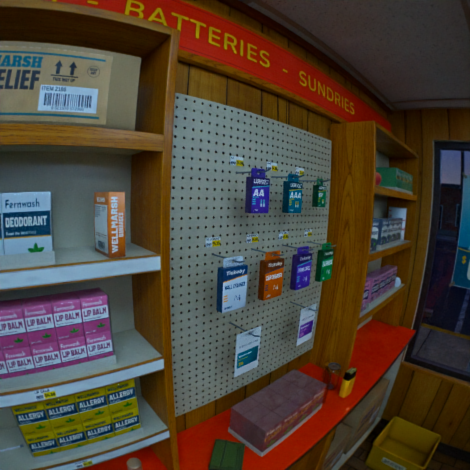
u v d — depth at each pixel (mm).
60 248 540
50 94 362
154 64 513
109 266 462
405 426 1490
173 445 608
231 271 710
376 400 1491
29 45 317
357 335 1554
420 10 559
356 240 1080
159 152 504
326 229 1159
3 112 321
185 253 736
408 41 765
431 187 1450
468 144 1246
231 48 710
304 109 997
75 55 369
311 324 1031
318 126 1067
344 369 1137
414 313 1579
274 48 815
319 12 730
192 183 718
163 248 525
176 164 680
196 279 770
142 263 501
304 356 1259
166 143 495
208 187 751
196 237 750
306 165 1011
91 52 385
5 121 327
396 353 1307
